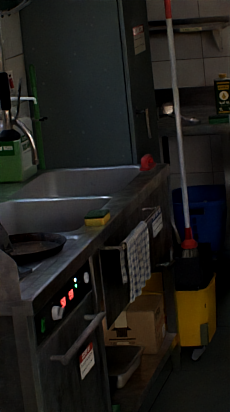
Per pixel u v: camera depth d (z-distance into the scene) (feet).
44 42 17.119
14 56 16.897
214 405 15.061
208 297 16.472
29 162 15.760
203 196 20.388
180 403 15.244
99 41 16.930
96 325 11.783
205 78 20.816
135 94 17.277
